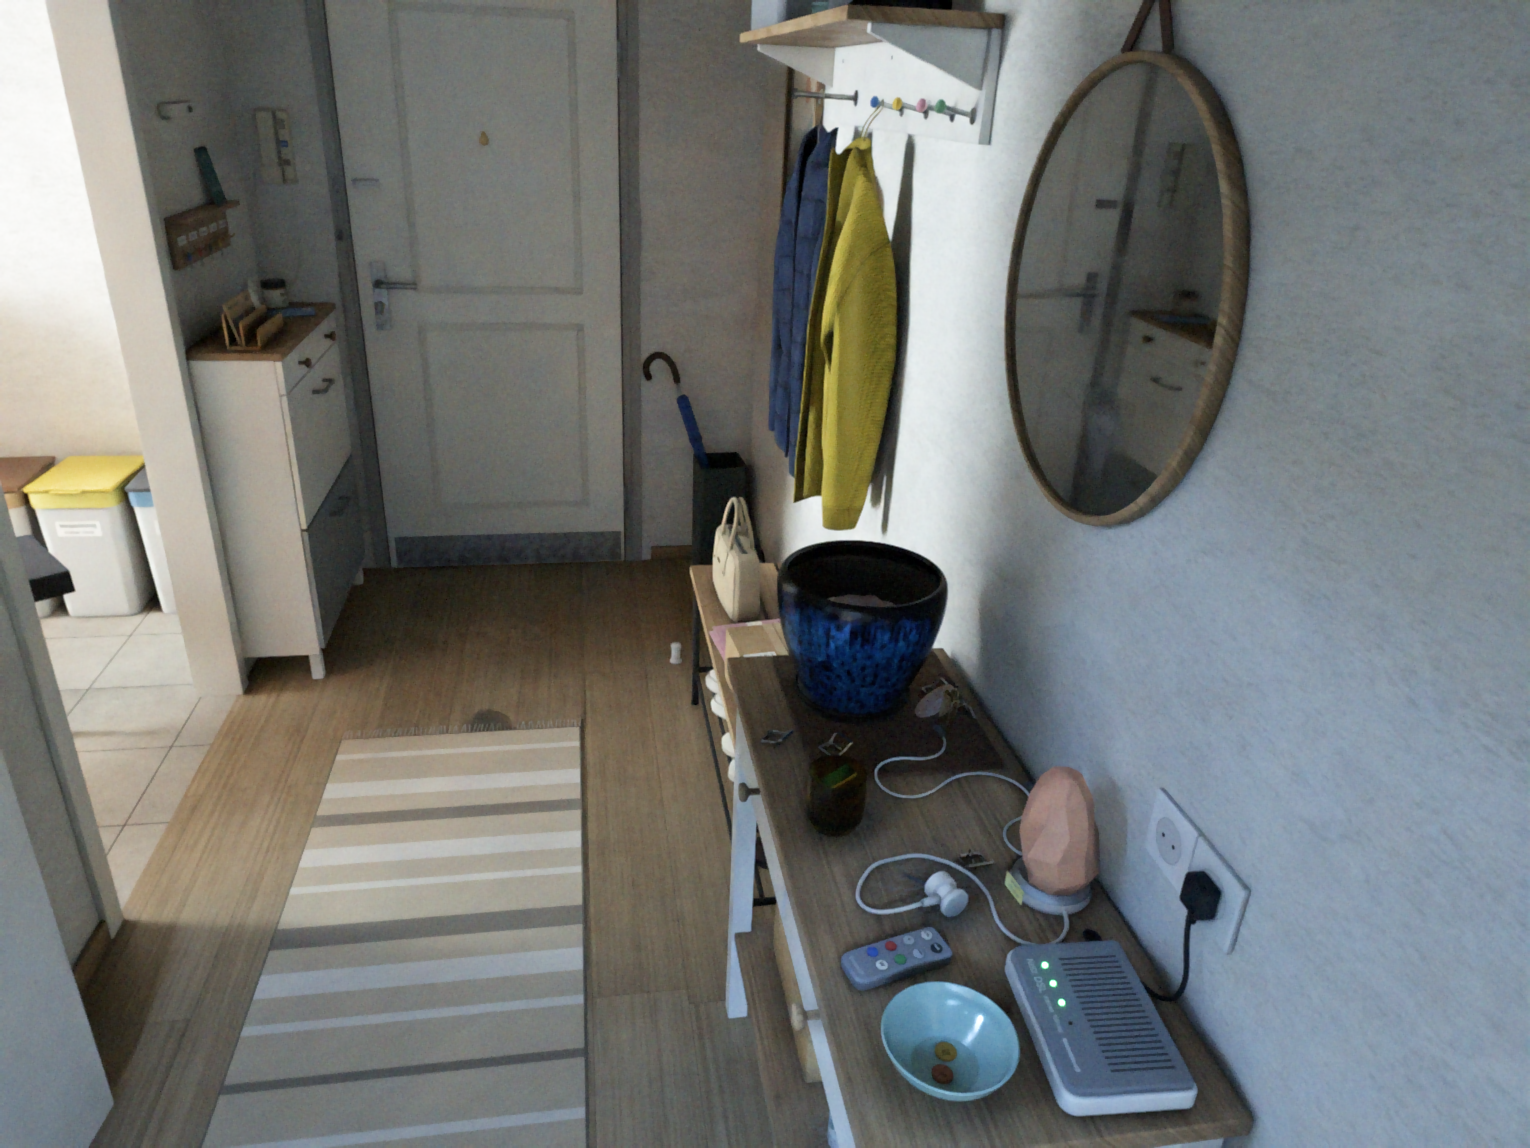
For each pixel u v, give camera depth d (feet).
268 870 7.893
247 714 9.782
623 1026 6.718
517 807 8.670
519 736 9.606
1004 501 5.208
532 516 12.743
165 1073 6.273
